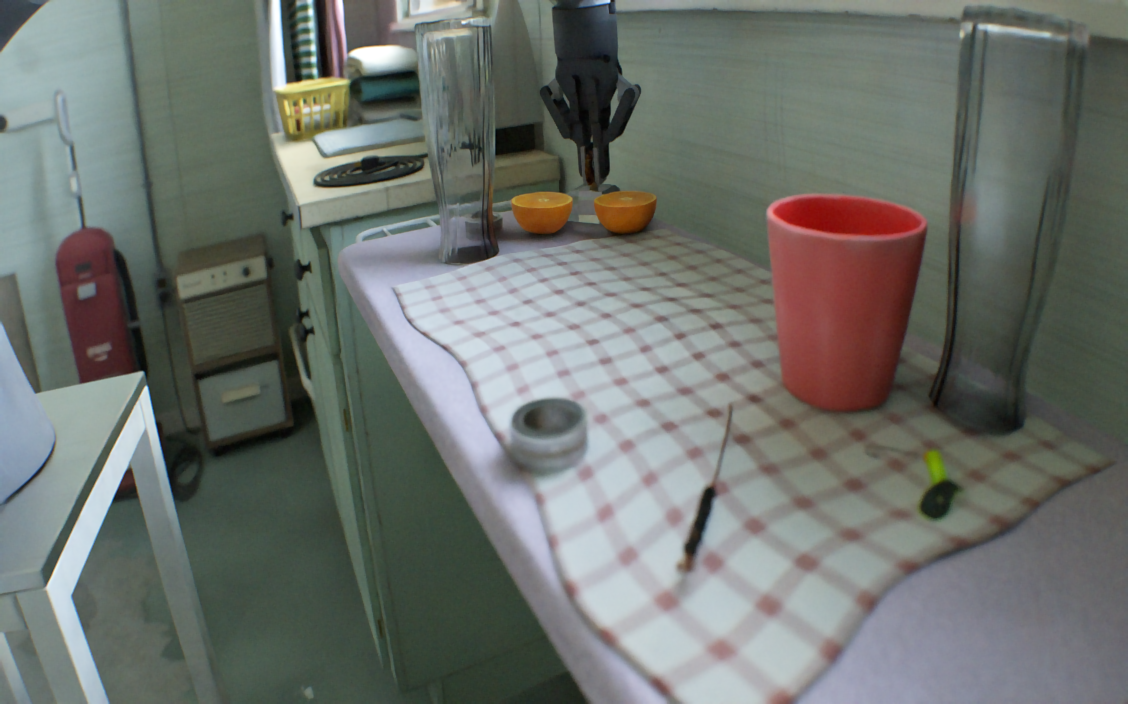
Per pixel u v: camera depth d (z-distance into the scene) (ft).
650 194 2.670
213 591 5.777
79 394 2.551
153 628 5.349
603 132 2.719
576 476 1.312
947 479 1.154
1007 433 1.320
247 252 7.344
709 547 1.113
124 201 7.342
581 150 2.783
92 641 5.163
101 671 4.889
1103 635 0.850
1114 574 0.948
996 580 0.983
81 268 6.662
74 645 1.742
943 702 0.811
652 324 1.904
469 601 4.471
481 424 1.499
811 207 1.591
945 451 1.292
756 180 2.532
